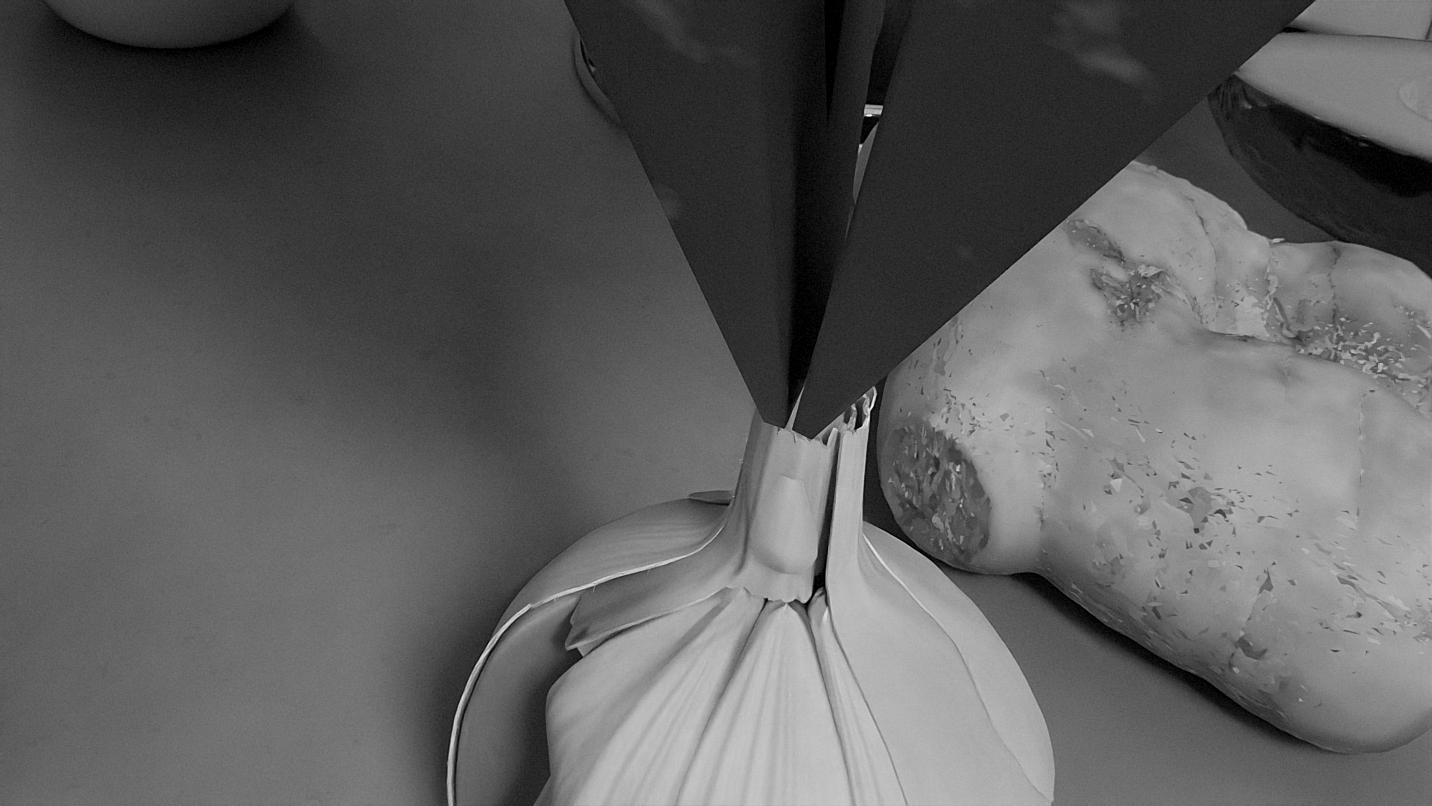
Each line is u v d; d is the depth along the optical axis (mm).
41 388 215
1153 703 196
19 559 188
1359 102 282
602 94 308
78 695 172
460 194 276
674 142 81
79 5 290
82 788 162
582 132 302
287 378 225
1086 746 188
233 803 163
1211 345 193
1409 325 212
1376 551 173
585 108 311
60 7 295
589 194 282
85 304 233
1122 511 184
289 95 298
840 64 89
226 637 182
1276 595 175
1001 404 192
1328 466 177
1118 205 213
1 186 257
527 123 302
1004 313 200
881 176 77
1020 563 199
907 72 71
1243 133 291
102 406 214
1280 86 286
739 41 74
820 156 90
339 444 215
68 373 219
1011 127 70
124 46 306
